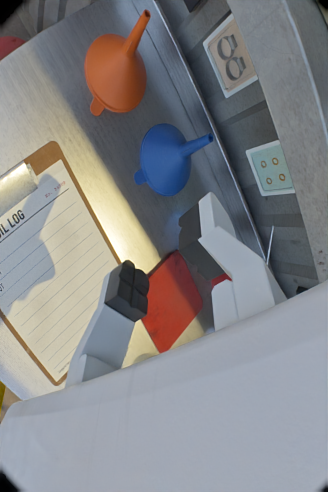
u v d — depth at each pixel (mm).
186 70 443
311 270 593
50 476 50
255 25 120
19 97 342
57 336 400
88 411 52
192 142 393
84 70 394
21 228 358
